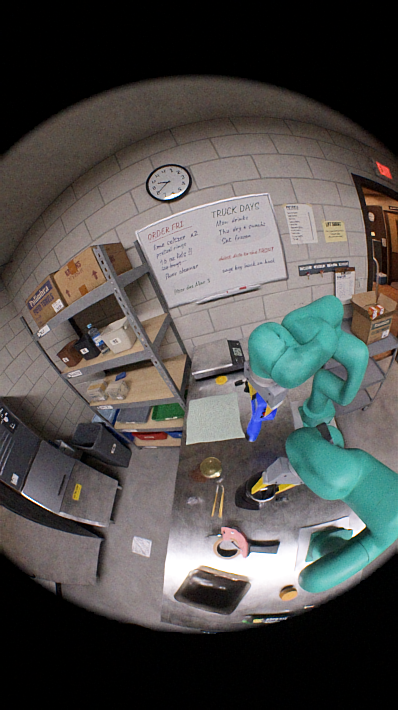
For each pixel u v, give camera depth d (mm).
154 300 1193
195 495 553
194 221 840
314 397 537
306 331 272
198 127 381
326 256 868
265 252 923
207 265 1012
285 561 212
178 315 1258
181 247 947
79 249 932
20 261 896
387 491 61
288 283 1040
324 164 410
